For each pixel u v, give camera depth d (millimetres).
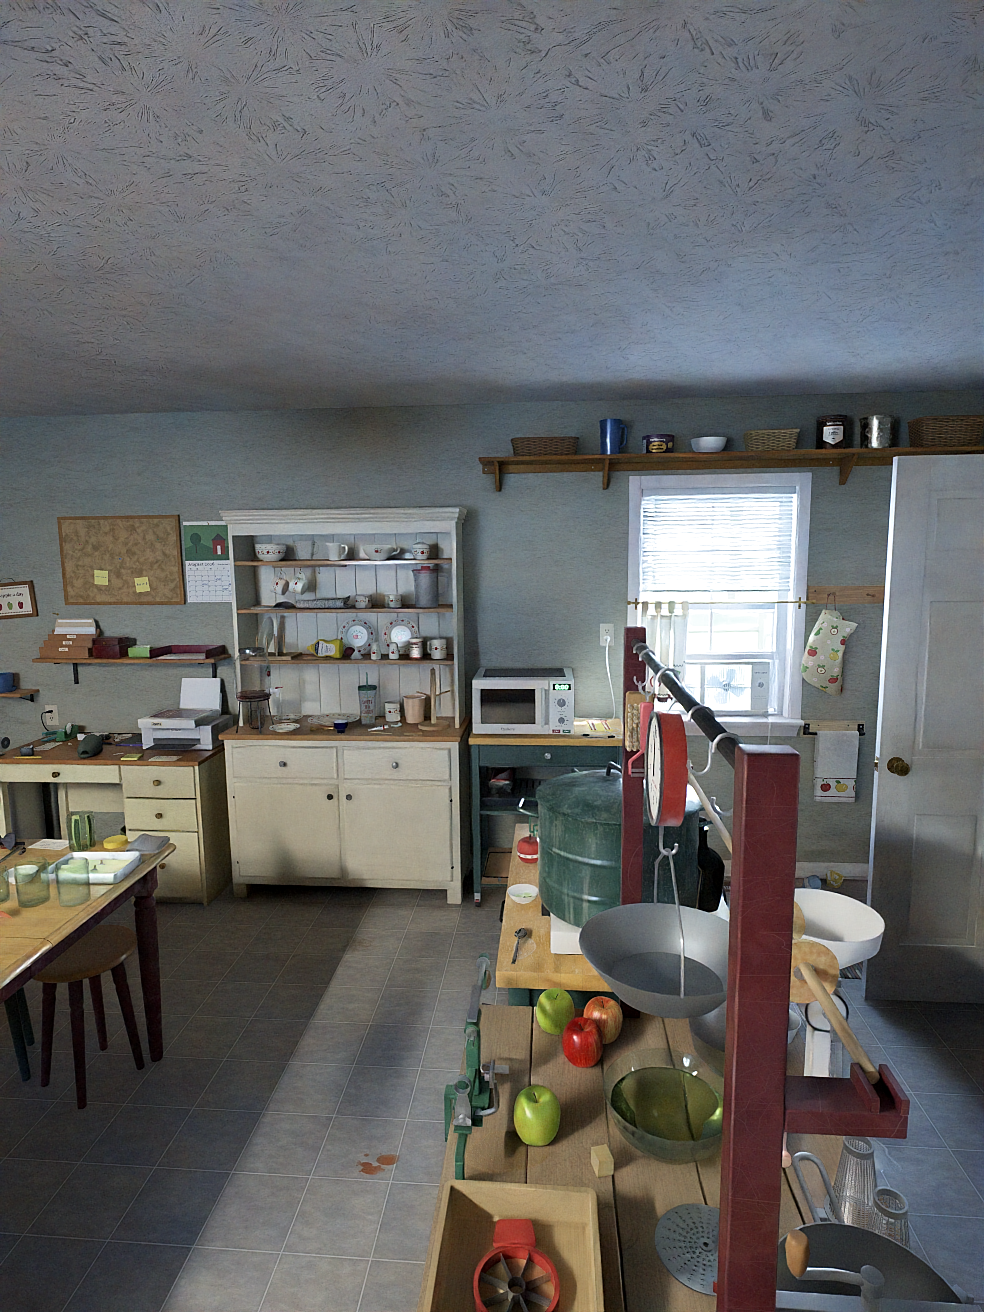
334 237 1765
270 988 2987
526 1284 929
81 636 4013
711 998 939
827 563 3722
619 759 3476
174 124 1295
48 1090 2430
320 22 1051
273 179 1489
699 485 3711
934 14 1049
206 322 2398
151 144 1357
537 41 1095
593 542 3805
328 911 3624
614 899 1517
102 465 3968
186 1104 2361
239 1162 2133
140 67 1143
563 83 1194
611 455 3537
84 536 4010
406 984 3003
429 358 2875
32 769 3650
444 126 1311
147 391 3393
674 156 1420
